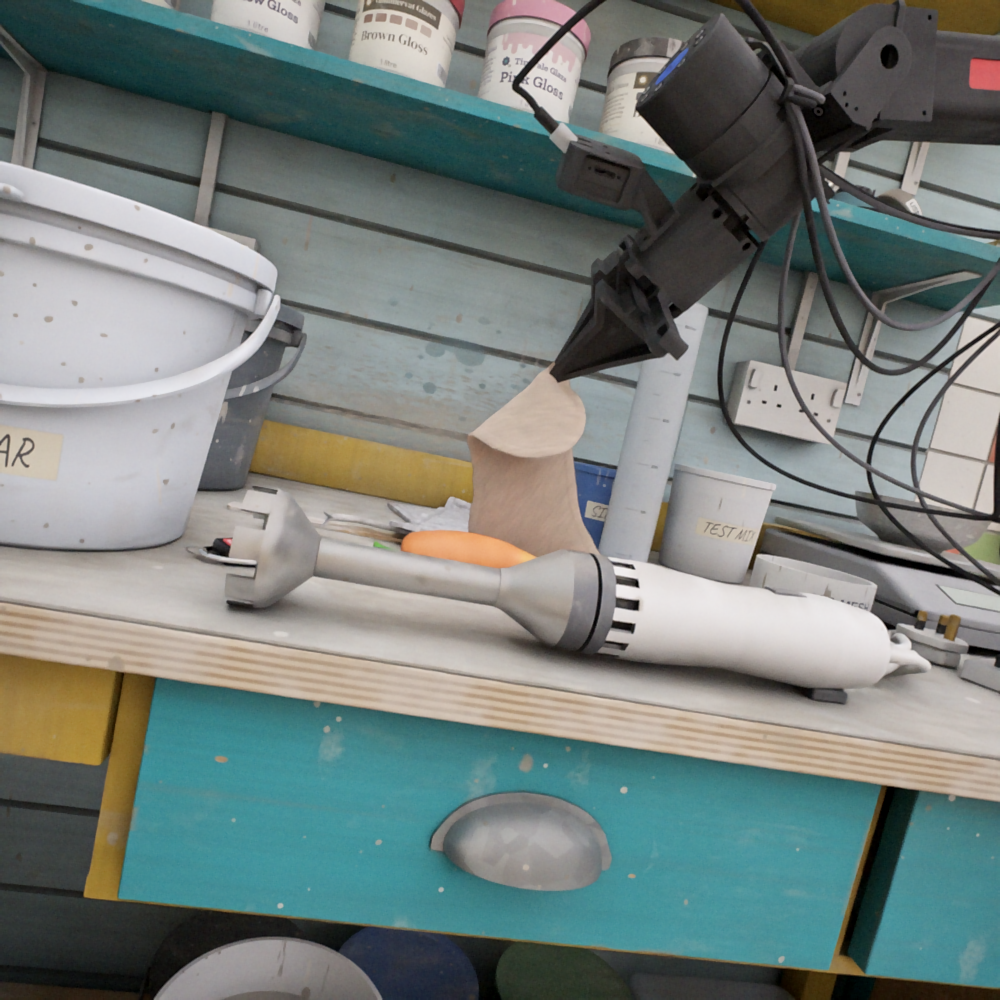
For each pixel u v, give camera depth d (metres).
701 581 0.401
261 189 0.859
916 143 0.954
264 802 0.363
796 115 0.373
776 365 0.972
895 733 0.387
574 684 0.355
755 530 0.806
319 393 0.898
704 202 0.411
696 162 0.401
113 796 0.371
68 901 0.938
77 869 0.934
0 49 0.781
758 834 0.403
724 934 0.408
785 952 0.415
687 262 0.422
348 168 0.869
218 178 0.851
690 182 0.738
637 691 0.365
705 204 0.410
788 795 0.402
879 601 0.729
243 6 0.689
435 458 0.908
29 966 0.942
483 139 0.742
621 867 0.394
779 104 0.377
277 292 0.876
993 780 0.388
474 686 0.342
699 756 0.363
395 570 0.368
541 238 0.909
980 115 0.423
